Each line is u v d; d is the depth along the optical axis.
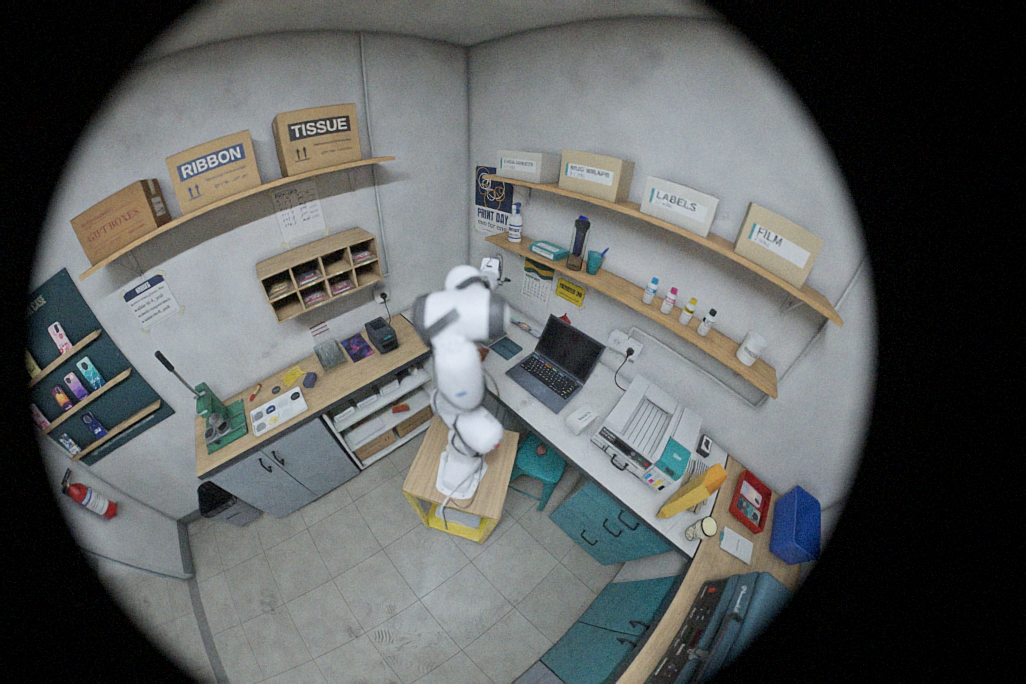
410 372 1.668
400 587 1.190
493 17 0.605
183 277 0.789
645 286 0.971
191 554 1.077
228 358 1.102
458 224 1.646
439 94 1.057
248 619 0.865
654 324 1.003
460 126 1.244
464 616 1.056
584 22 0.525
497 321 0.533
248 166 0.636
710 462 0.820
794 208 0.363
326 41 0.618
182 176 0.500
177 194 0.518
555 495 1.611
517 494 1.644
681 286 0.834
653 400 0.925
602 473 0.887
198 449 0.930
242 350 1.141
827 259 0.319
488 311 0.531
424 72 0.937
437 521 1.404
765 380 0.549
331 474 1.493
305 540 1.362
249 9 0.295
